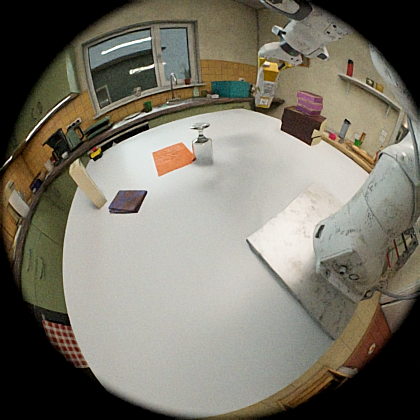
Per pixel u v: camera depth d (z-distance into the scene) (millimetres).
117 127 681
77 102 483
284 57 159
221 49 910
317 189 306
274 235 230
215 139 531
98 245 224
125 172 413
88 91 509
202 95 1198
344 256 130
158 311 154
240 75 1349
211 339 127
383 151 64
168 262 215
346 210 145
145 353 91
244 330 136
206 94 1198
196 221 272
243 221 269
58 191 551
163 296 173
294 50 114
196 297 176
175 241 243
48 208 434
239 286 187
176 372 73
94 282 164
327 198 284
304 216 253
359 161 644
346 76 407
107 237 241
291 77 1067
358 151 655
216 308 164
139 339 109
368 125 602
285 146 496
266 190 324
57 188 532
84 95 496
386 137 439
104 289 160
